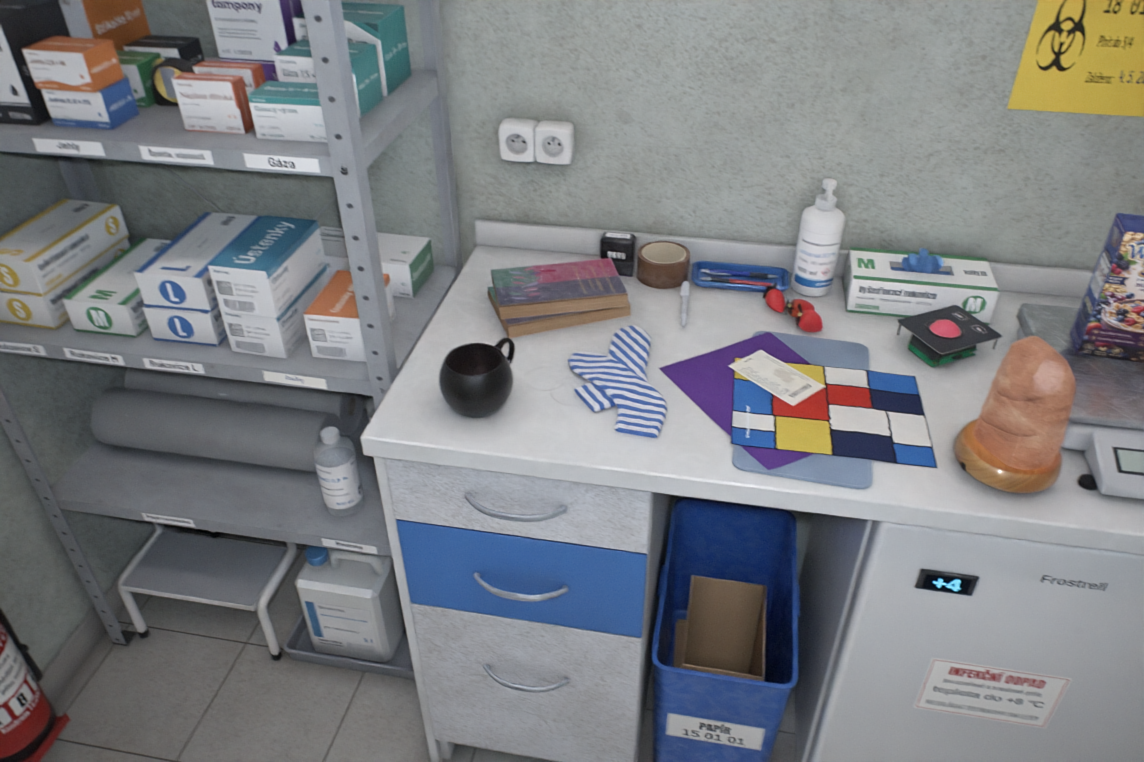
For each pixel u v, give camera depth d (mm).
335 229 1705
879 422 1264
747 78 1450
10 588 1777
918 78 1401
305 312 1430
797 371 1364
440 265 1732
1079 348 1286
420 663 1600
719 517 1926
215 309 1482
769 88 1453
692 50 1441
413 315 1583
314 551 1897
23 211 1705
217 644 2043
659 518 1560
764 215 1586
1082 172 1439
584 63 1486
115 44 1423
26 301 1520
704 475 1179
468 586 1438
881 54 1391
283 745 1838
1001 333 1458
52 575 1890
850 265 1523
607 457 1209
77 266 1574
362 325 1353
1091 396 1210
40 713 1664
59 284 1539
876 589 1279
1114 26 1306
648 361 1395
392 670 1950
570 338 1449
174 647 2037
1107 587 1195
